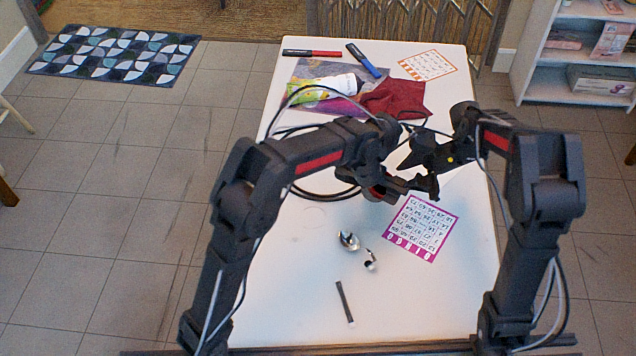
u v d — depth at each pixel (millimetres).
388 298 972
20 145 2290
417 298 972
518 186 635
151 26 2939
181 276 1830
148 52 2747
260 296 978
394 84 1386
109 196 2083
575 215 632
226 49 2772
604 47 2140
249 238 688
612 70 2359
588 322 1692
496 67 2593
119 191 2101
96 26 2933
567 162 624
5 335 1679
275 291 985
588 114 2393
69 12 3063
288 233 1076
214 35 2866
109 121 2391
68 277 1829
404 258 1032
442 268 1015
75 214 2022
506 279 729
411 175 1182
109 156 2237
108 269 1851
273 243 1060
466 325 933
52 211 2033
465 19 2272
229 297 735
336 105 1346
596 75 2333
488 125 774
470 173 1184
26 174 2170
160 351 885
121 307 1749
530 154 623
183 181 2134
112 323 1709
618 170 2152
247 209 643
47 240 1938
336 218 1101
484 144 795
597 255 1869
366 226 1086
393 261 1028
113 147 2274
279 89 1397
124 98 2504
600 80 2316
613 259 1856
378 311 955
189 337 760
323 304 966
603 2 2070
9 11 2573
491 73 2609
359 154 809
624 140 2274
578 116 2384
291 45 1538
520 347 813
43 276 1832
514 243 690
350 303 966
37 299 1769
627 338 1651
